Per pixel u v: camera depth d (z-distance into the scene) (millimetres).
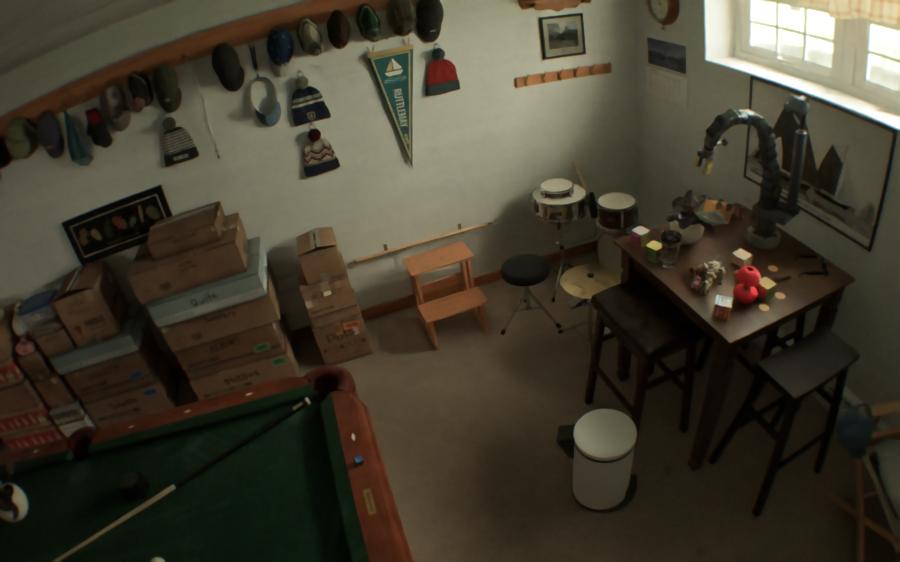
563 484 2330
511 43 2953
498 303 3568
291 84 2701
